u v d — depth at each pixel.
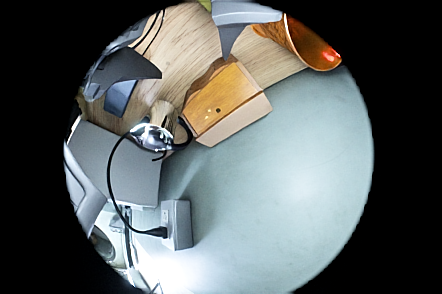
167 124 0.181
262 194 0.147
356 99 0.065
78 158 0.127
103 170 0.189
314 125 0.121
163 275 0.220
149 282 0.274
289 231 0.103
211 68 0.132
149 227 0.381
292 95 0.157
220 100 0.125
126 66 0.060
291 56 0.126
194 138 0.325
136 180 0.262
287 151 0.142
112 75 0.051
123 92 0.132
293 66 0.144
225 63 0.110
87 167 0.149
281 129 0.158
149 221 0.395
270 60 0.142
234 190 0.181
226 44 0.055
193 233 0.206
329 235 0.064
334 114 0.099
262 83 0.187
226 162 0.213
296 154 0.131
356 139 0.069
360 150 0.062
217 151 0.240
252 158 0.178
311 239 0.079
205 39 0.110
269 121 0.177
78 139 0.133
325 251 0.056
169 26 0.078
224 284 0.112
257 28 0.082
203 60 0.143
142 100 0.188
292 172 0.129
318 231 0.077
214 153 0.244
